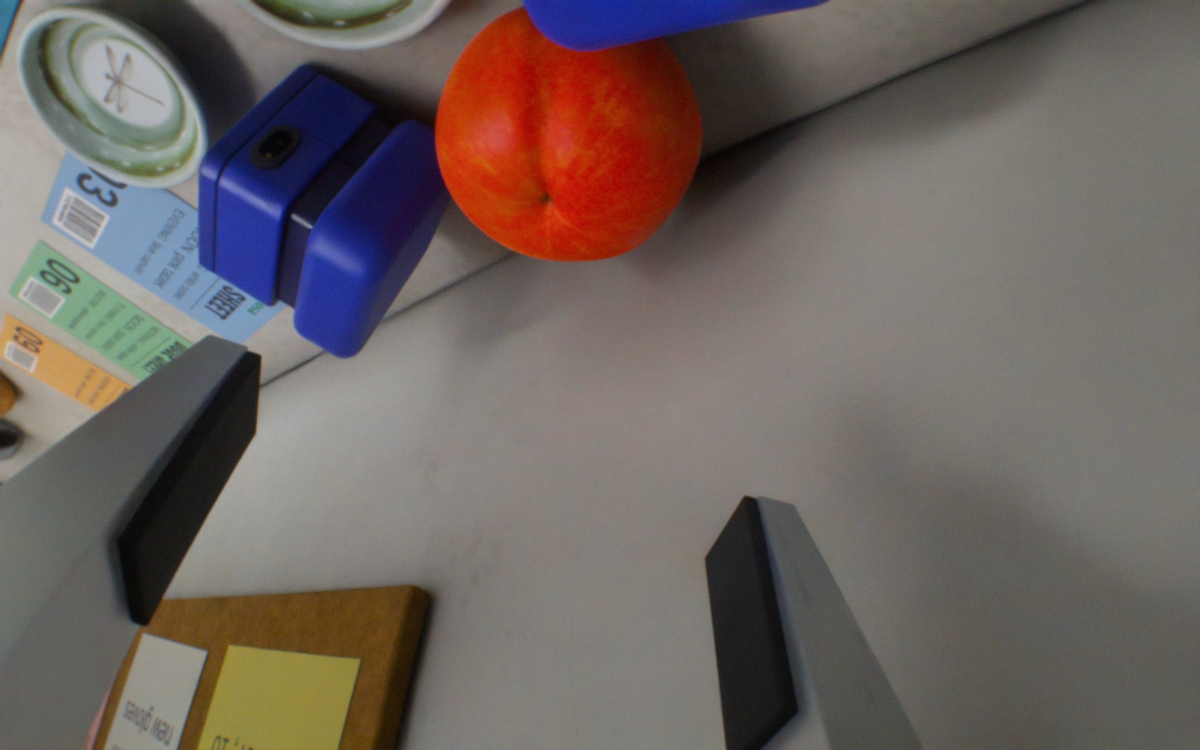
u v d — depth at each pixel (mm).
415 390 340
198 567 415
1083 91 184
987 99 207
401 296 380
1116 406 139
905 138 222
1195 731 100
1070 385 149
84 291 418
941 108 218
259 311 408
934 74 228
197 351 78
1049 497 140
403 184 246
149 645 378
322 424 392
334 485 346
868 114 239
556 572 222
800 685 70
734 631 84
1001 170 191
